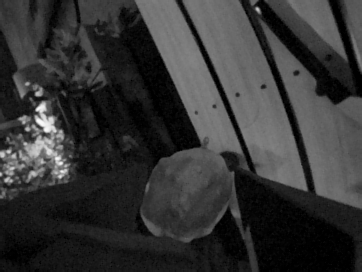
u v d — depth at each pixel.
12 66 3.964
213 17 0.204
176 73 0.275
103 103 0.611
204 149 0.119
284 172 0.228
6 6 2.802
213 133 0.278
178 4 0.225
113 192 0.064
